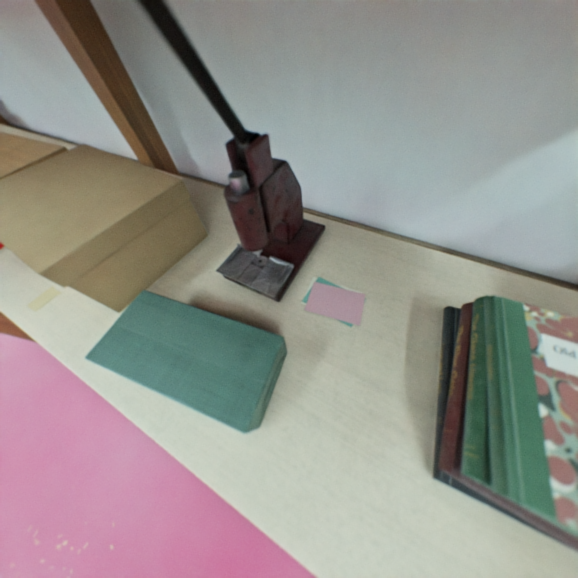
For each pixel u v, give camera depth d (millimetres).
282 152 496
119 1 408
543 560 183
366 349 290
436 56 281
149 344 240
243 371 218
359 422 244
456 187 387
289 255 371
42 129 976
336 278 358
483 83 280
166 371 222
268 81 395
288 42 339
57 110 797
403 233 514
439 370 266
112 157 381
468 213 411
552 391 180
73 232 270
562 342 201
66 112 780
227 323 249
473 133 322
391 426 241
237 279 325
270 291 310
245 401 203
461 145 339
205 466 229
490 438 175
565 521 139
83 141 886
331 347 294
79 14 380
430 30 267
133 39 453
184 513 352
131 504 361
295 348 296
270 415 253
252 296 346
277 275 325
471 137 326
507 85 272
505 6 232
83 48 400
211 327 247
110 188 324
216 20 361
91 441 414
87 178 344
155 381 217
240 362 223
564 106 265
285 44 343
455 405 218
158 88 518
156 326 251
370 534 196
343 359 284
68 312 347
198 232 406
